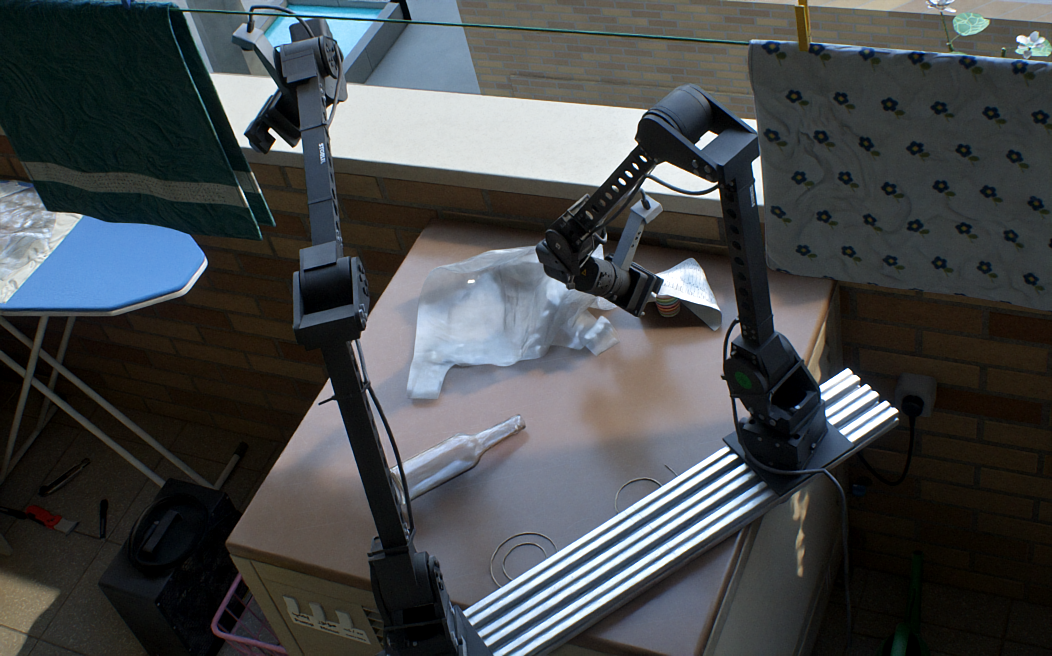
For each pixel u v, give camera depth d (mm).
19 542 3504
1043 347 2277
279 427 3504
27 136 2224
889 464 2646
